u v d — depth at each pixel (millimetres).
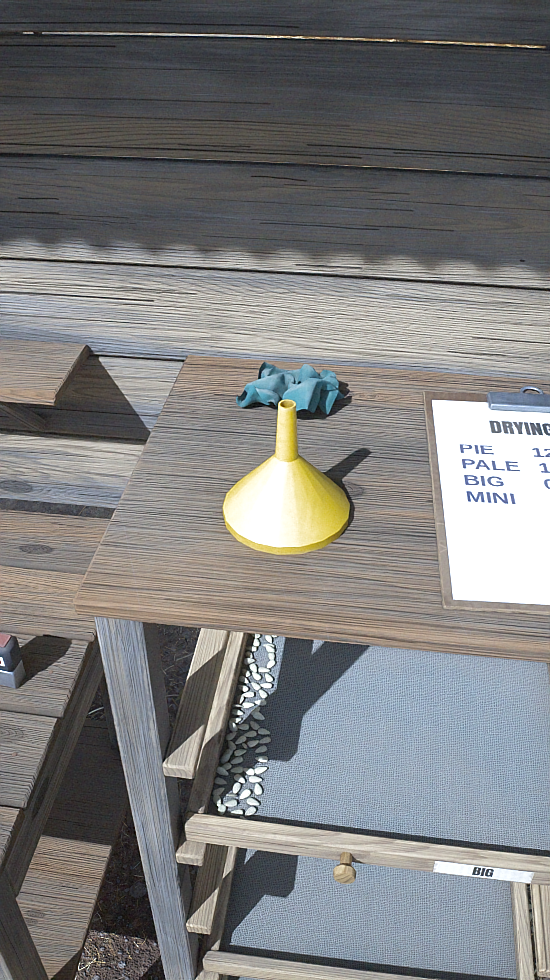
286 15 978
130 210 1148
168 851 885
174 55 1021
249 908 1152
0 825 1019
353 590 666
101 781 1681
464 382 923
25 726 1136
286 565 689
